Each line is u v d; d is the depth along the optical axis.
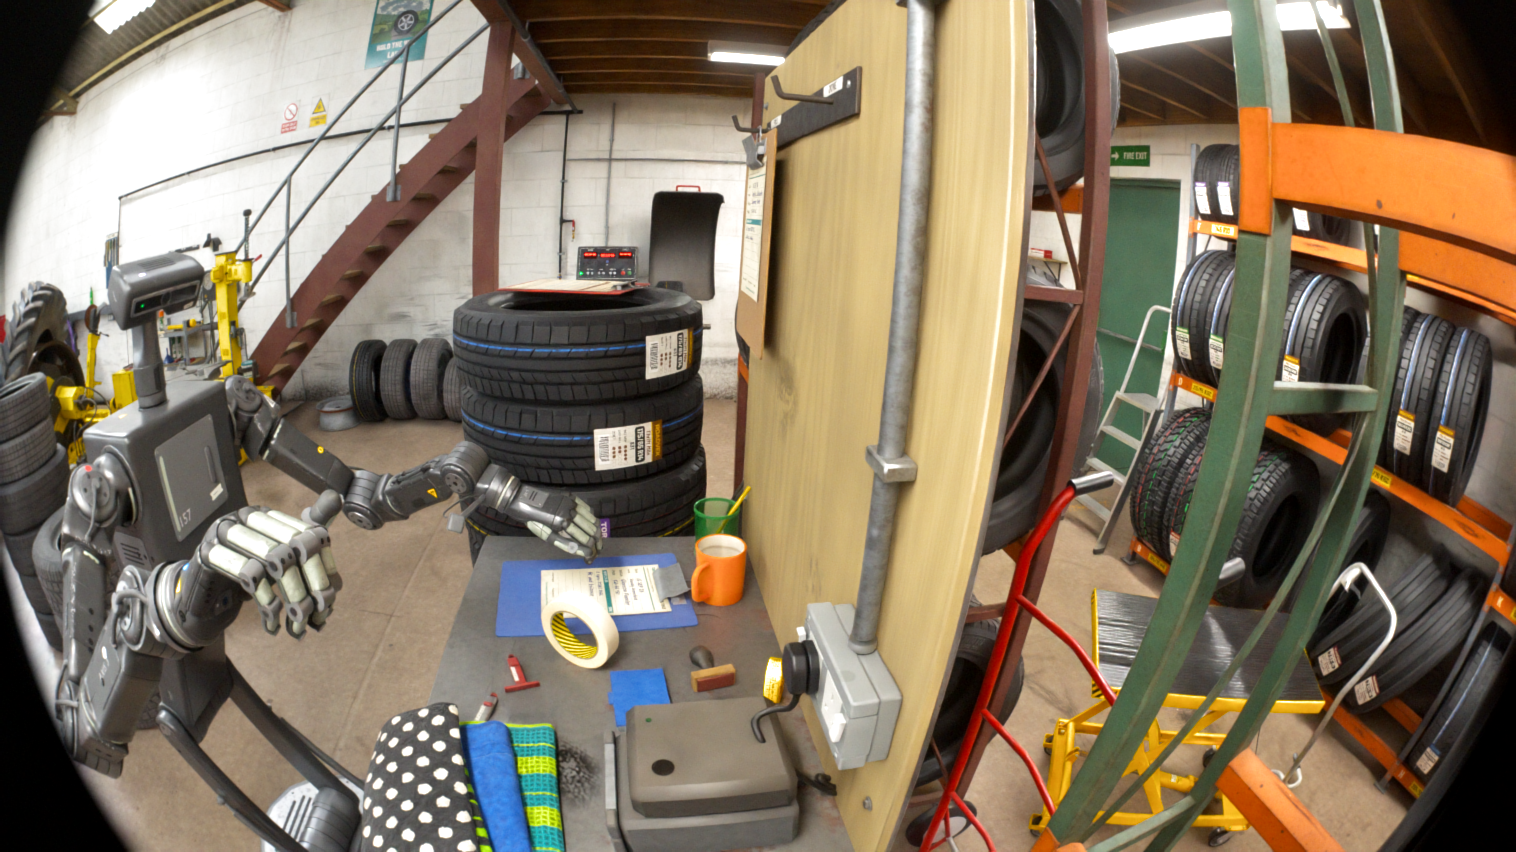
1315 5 0.309
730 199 4.904
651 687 0.783
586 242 4.780
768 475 0.989
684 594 1.031
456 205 4.461
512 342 1.147
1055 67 1.141
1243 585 2.019
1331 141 0.259
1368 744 1.117
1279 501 1.937
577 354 1.156
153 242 3.638
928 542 0.435
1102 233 1.036
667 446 1.328
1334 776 1.145
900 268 0.426
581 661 0.822
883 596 0.515
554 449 1.204
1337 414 1.808
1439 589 1.009
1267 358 0.370
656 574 1.070
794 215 0.817
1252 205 0.351
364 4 3.665
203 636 0.241
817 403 0.718
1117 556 2.974
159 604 0.228
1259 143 0.330
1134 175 3.505
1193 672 1.156
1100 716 1.831
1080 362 1.102
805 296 0.767
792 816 0.524
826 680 0.514
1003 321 0.347
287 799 0.914
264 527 0.262
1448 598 0.920
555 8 2.332
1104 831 1.314
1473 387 0.879
